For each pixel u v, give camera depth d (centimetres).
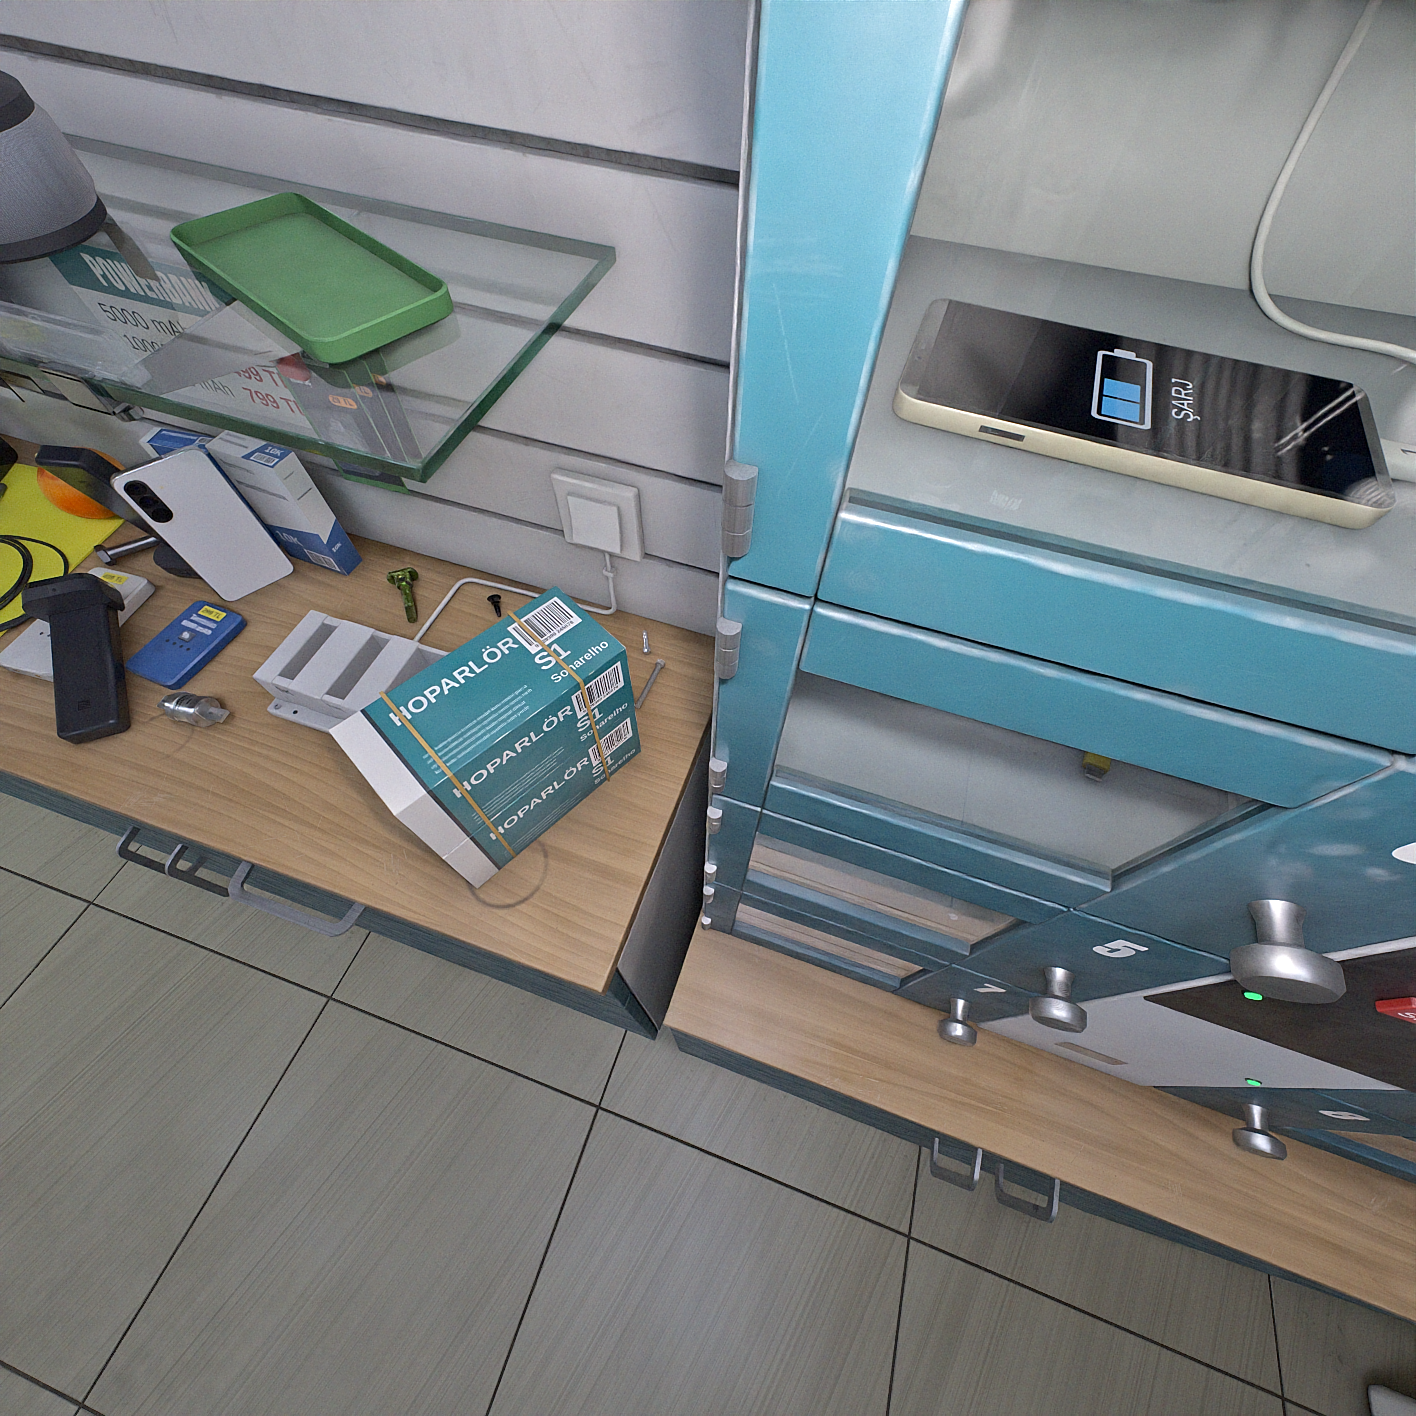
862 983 63.3
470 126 36.2
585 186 36.0
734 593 20.4
